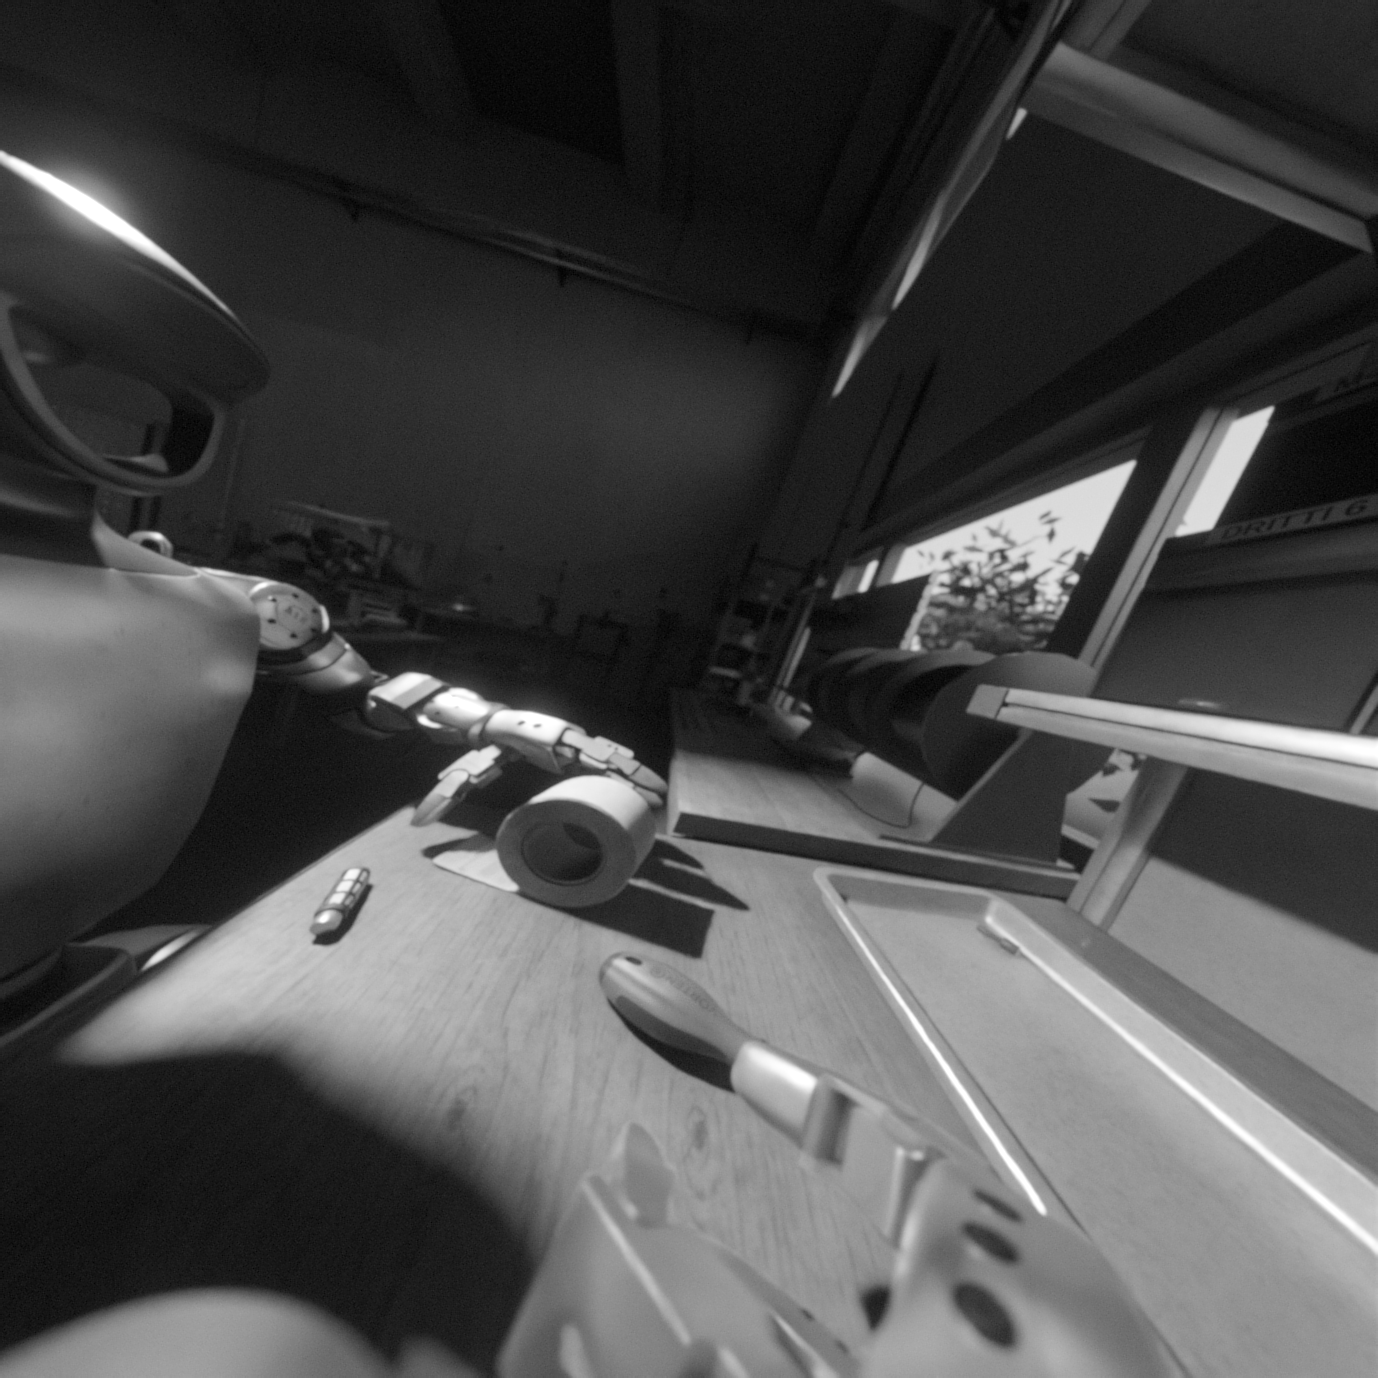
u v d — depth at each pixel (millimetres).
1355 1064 291
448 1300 120
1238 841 382
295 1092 160
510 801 2008
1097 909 456
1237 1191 198
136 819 251
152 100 4324
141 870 272
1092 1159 198
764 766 825
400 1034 188
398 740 2474
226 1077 160
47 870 217
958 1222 75
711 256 4971
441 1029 194
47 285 165
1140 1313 68
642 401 5174
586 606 5534
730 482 5419
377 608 4608
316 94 4423
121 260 168
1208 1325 149
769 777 753
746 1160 169
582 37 3782
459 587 5314
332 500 5079
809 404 5337
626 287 4954
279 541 4391
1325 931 322
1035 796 569
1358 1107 271
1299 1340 150
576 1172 154
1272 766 218
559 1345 70
